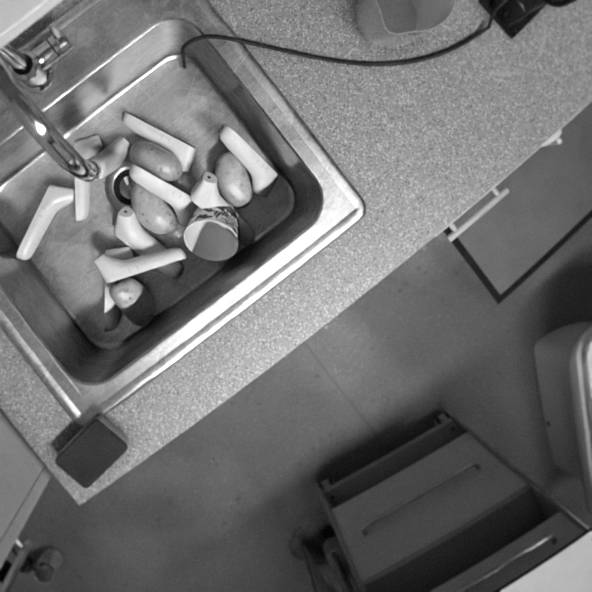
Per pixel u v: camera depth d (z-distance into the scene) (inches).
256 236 45.73
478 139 39.32
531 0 36.59
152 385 38.67
